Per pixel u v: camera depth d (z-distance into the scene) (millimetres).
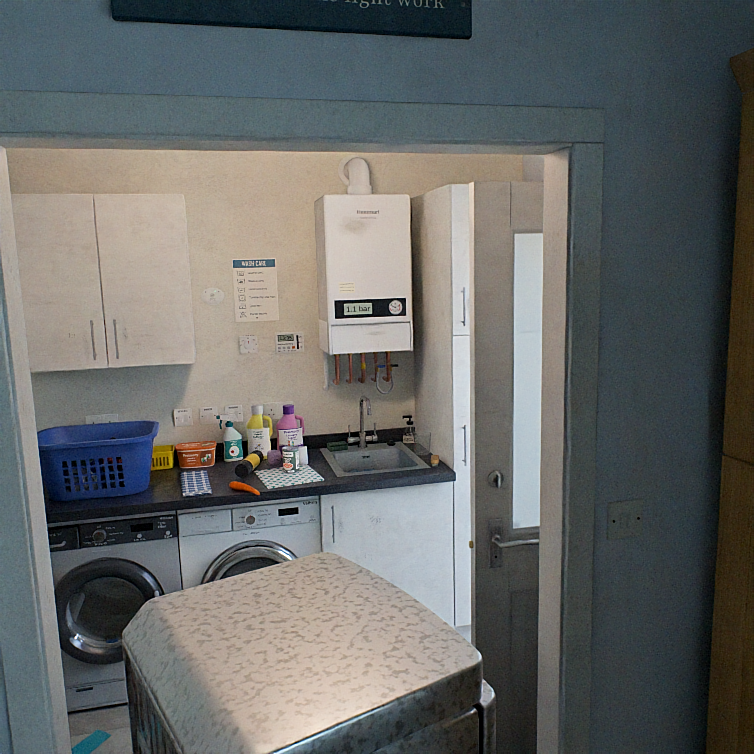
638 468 1473
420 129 1237
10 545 1177
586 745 1533
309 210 3285
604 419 1435
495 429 1924
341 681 1383
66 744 1333
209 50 1147
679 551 1531
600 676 1531
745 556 1370
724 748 1465
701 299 1447
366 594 1754
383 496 2971
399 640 1531
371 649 1497
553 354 1435
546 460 1497
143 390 3227
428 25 1212
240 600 1742
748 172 1300
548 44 1285
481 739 1461
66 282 2785
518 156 3494
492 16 1252
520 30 1268
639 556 1508
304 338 3372
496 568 1991
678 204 1400
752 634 1372
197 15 1121
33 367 2804
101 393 3184
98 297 2823
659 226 1397
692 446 1497
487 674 2039
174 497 2757
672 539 1522
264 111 1169
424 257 3239
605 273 1384
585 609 1478
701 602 1567
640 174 1370
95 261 2799
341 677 1397
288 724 1256
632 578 1512
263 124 1172
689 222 1412
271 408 3375
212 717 1304
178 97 1134
